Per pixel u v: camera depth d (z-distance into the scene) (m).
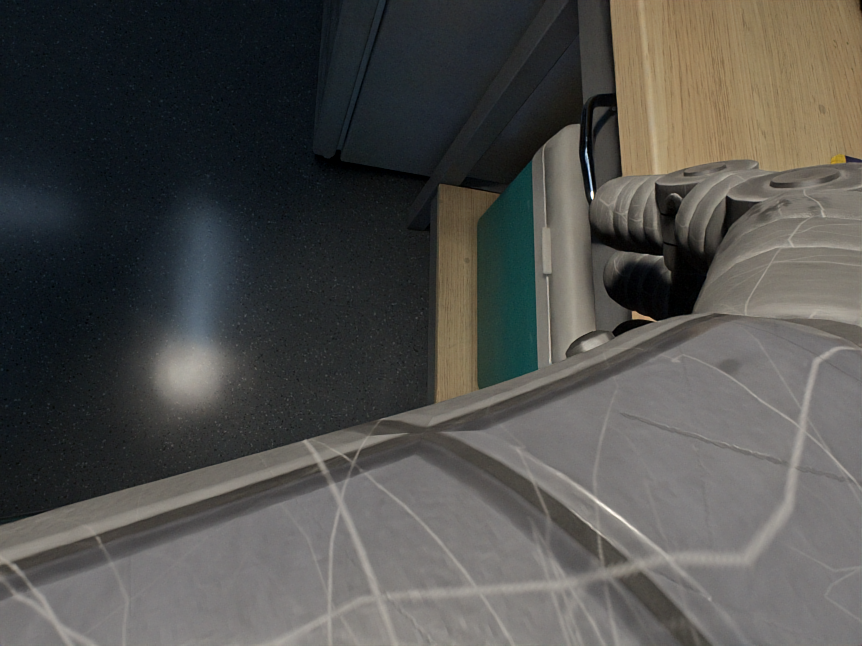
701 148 0.394
